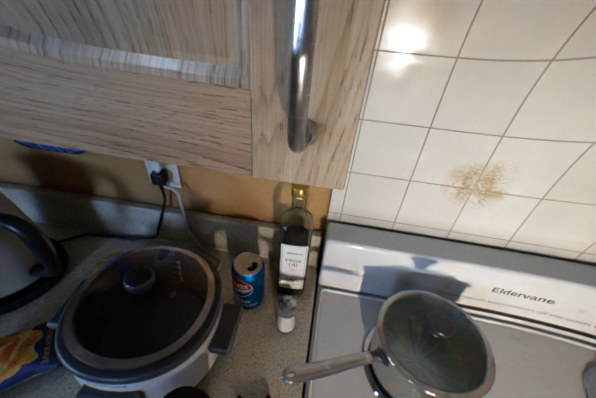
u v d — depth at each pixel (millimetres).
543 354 694
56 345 498
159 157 262
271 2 181
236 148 245
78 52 222
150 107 235
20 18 222
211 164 258
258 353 647
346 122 218
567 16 445
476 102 516
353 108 211
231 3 192
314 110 216
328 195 689
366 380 626
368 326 703
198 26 200
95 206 798
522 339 710
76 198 791
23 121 262
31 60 229
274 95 214
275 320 698
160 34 208
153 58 219
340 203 686
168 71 217
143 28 207
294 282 705
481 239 686
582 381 672
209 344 540
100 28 213
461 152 571
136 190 772
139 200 792
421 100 526
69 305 528
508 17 447
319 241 751
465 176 600
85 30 216
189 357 499
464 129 545
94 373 471
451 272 667
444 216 664
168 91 225
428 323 548
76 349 481
